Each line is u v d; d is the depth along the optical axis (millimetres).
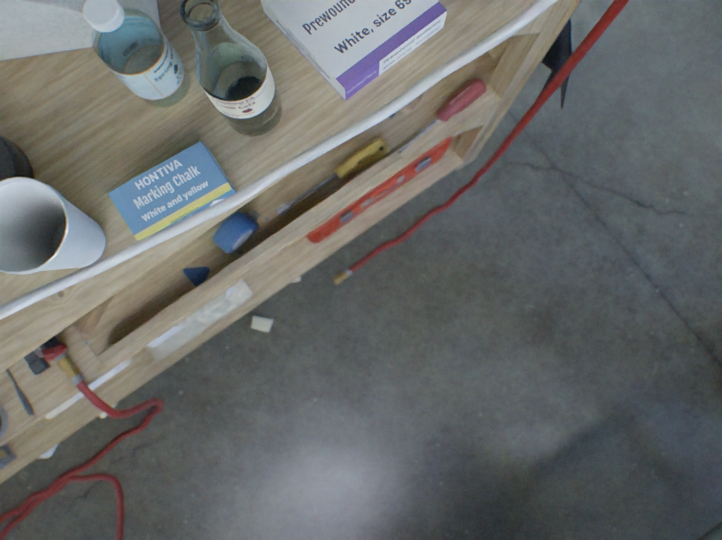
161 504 2028
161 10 857
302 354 2067
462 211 2105
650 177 2113
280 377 2061
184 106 846
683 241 2094
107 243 831
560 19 1043
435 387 2057
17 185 700
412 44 830
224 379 2061
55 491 2017
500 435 2044
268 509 2026
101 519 2025
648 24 2157
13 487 2034
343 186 1267
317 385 2059
